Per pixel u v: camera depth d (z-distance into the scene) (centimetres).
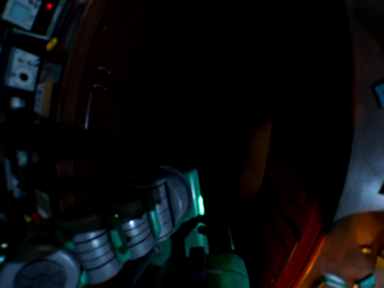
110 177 91.9
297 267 35.3
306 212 41.5
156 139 133.2
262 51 108.4
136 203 21.8
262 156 114.4
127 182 27.9
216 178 109.1
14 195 64.1
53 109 48.3
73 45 45.2
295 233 45.6
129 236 19.6
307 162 48.0
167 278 9.4
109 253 15.7
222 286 7.9
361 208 25.3
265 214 83.4
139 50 95.4
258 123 113.8
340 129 31.1
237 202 120.5
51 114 48.9
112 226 17.1
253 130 115.0
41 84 45.0
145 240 21.7
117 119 91.6
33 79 51.2
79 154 63.9
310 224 37.3
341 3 22.9
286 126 74.6
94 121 71.5
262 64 109.5
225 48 115.3
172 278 9.2
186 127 126.6
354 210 25.9
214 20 115.2
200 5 116.7
